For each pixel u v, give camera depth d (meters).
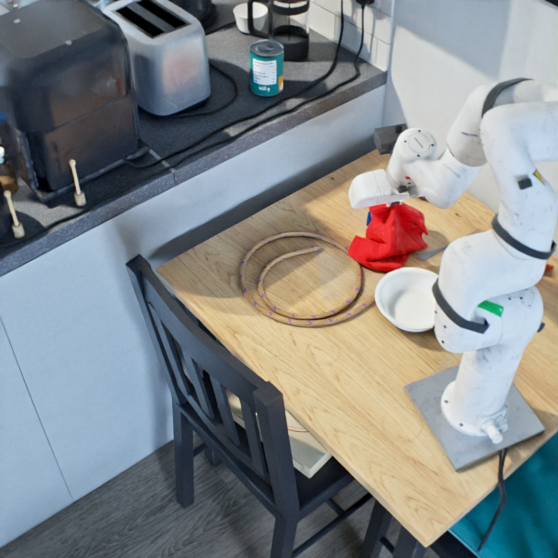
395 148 1.444
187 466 2.014
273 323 1.605
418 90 1.874
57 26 1.492
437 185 1.397
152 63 1.684
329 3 1.959
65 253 1.604
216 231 1.872
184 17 1.736
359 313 1.619
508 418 1.427
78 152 1.574
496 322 1.197
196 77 1.761
